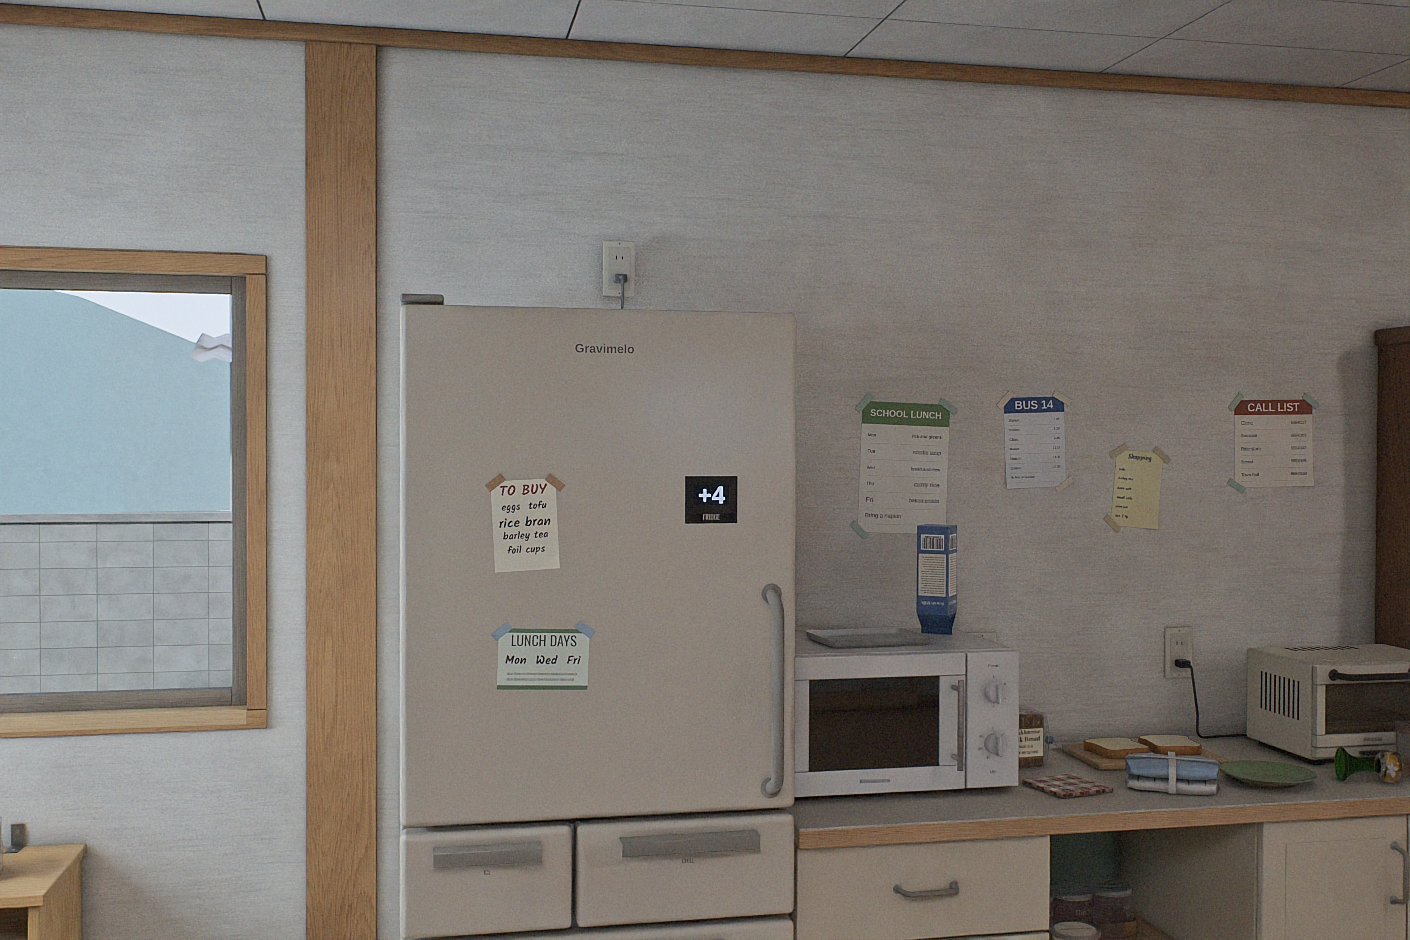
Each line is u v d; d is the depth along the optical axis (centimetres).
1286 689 320.3
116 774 294.6
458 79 306.8
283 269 299.8
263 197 298.7
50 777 291.9
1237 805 279.4
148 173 293.9
